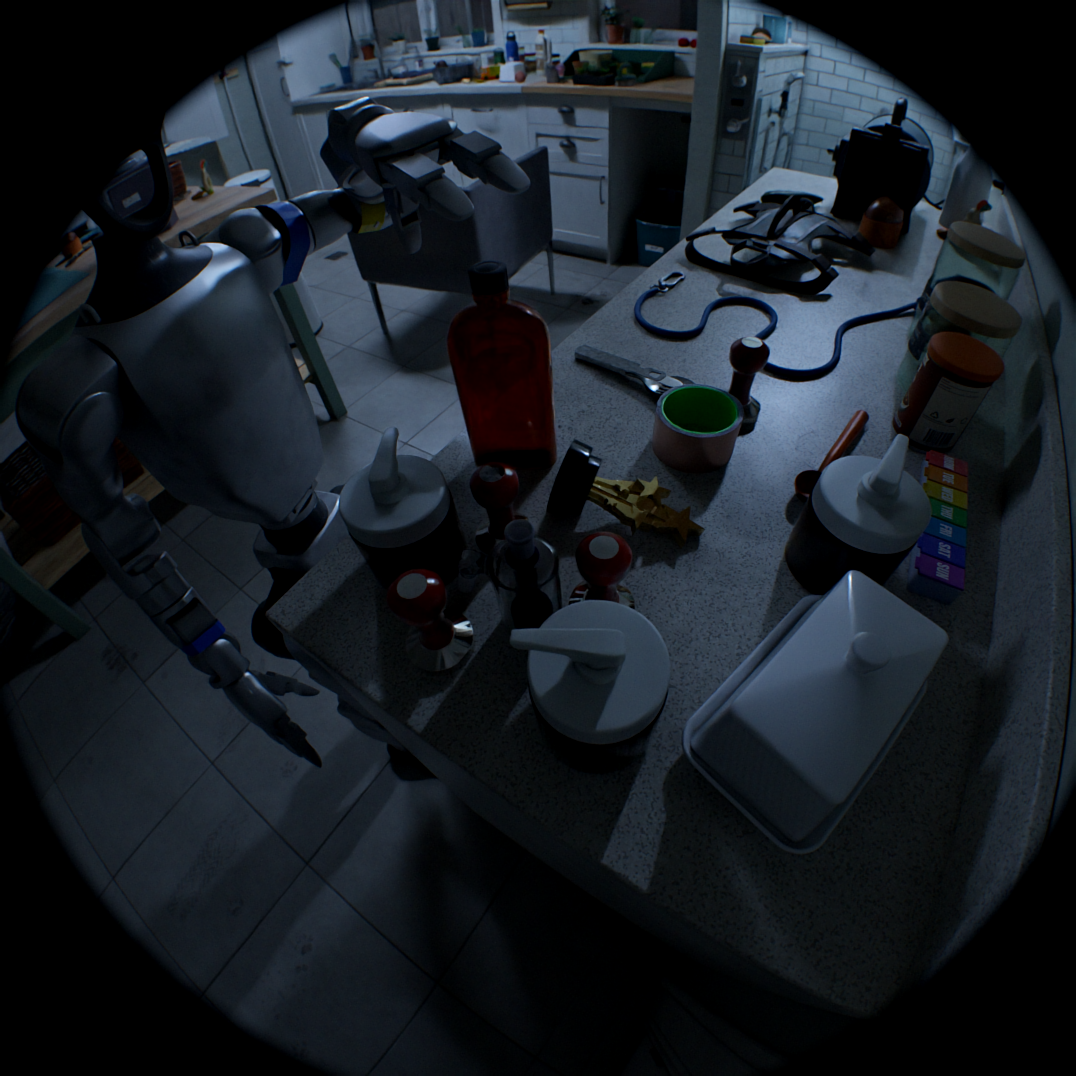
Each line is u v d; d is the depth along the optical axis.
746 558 0.465
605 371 0.661
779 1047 0.378
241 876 1.071
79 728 1.302
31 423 0.350
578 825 0.337
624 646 0.288
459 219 0.357
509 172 0.372
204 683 1.386
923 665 0.299
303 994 0.919
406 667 0.418
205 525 1.776
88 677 1.408
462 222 1.850
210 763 1.242
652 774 0.355
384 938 0.995
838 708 0.282
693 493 0.519
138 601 0.532
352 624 0.446
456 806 1.163
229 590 1.589
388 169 0.370
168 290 0.411
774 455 0.546
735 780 0.327
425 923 1.011
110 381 0.382
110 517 0.486
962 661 0.387
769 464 0.538
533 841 0.609
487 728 0.383
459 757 0.370
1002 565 0.430
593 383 0.646
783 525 0.486
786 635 0.391
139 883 1.046
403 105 2.760
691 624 0.427
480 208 1.833
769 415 0.588
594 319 0.746
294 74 3.006
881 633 0.308
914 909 0.284
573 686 0.301
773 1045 0.391
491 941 0.986
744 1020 0.497
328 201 0.560
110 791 1.190
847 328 0.704
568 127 2.383
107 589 1.620
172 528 1.780
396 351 2.412
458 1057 0.848
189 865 1.083
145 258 0.399
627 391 0.631
